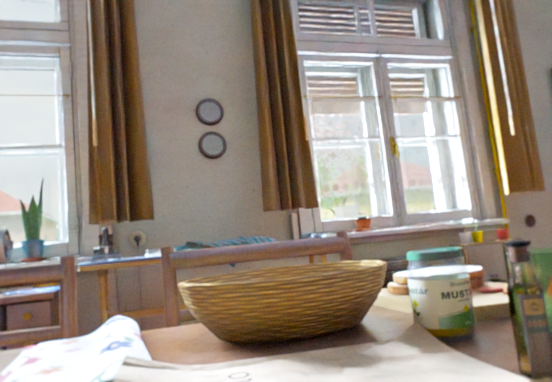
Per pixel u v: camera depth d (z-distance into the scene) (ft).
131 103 7.021
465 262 8.356
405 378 1.158
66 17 7.788
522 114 9.018
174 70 8.063
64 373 1.472
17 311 5.142
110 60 7.291
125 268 7.350
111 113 7.117
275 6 8.031
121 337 1.694
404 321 1.884
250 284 1.617
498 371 1.136
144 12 8.065
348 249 2.910
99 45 7.027
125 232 7.431
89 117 6.879
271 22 7.748
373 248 8.645
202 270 7.689
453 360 1.270
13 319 5.120
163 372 1.341
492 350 1.348
